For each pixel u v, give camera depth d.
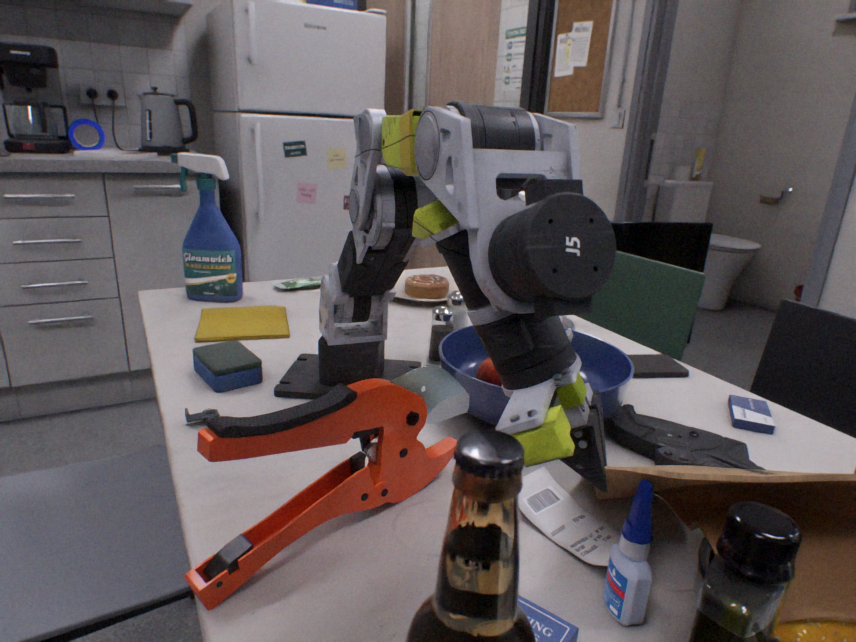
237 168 2.151
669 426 0.685
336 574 0.454
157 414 2.149
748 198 3.949
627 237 2.729
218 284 1.082
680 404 0.775
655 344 1.252
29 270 1.893
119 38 2.291
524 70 3.363
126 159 1.926
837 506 0.440
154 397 2.274
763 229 3.882
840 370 0.920
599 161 3.009
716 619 0.320
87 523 0.911
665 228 2.736
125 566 0.832
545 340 0.369
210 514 0.515
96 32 2.251
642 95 2.718
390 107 2.623
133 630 1.252
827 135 3.472
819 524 0.445
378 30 2.139
